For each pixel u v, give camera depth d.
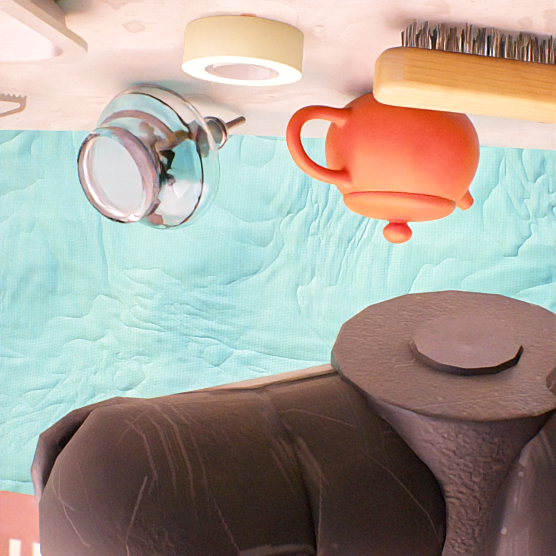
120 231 1.070
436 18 0.421
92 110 0.676
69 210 1.075
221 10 0.433
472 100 0.423
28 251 1.081
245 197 1.050
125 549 0.064
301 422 0.069
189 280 1.047
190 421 0.068
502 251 0.988
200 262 1.045
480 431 0.067
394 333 0.078
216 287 1.048
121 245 1.067
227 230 1.046
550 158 0.992
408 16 0.422
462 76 0.416
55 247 1.076
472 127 0.554
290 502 0.066
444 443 0.068
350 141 0.544
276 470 0.067
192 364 1.050
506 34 0.433
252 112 0.652
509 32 0.430
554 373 0.071
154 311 1.051
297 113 0.536
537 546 0.067
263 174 1.051
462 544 0.072
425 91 0.417
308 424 0.069
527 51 0.441
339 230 1.038
